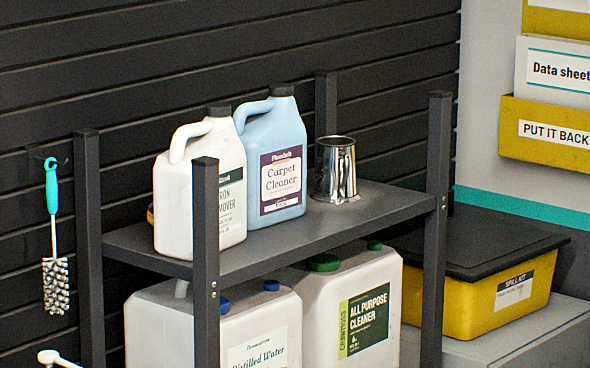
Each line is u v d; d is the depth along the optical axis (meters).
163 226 2.833
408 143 3.752
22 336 2.876
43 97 2.803
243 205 2.908
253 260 2.837
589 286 3.730
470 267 3.415
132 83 2.991
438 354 3.368
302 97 3.380
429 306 3.327
